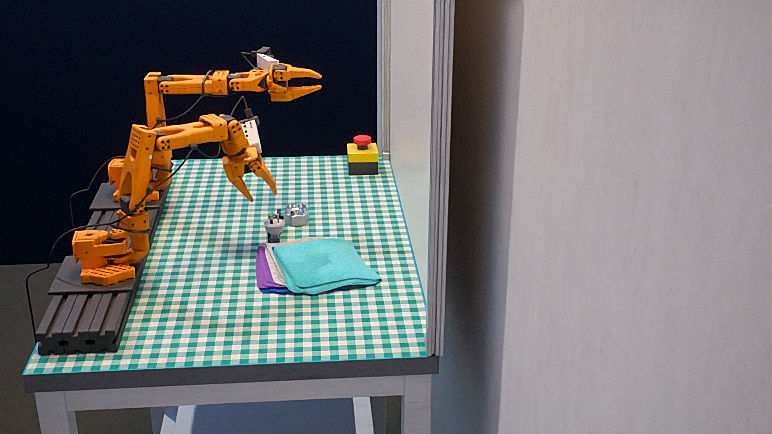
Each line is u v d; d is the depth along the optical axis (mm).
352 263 1758
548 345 1117
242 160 1728
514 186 1272
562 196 1034
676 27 706
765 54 572
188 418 2009
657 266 759
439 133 1363
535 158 1150
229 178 1748
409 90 1827
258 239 1896
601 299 907
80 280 1637
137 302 1663
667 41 724
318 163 2280
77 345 1505
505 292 1353
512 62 1260
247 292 1697
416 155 1743
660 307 755
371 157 2195
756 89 584
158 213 1970
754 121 588
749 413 608
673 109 716
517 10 1222
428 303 1469
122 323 1567
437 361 1512
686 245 699
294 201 2070
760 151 582
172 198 2083
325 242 1819
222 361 1493
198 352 1517
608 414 898
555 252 1071
